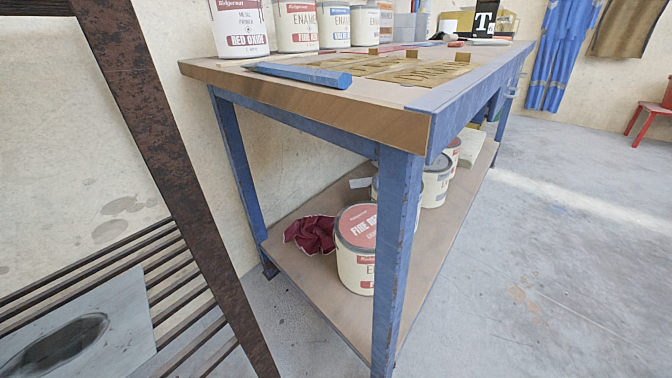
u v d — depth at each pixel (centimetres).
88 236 47.7
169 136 18.3
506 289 77.5
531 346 62.6
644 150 163.9
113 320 33.4
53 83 38.9
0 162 36.5
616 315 68.6
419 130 14.7
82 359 29.1
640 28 161.8
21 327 33.2
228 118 56.4
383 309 33.9
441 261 67.9
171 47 50.9
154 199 55.9
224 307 27.0
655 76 169.4
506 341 64.0
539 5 200.4
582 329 65.7
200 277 70.9
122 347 30.3
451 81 21.7
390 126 16.2
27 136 38.1
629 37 166.9
